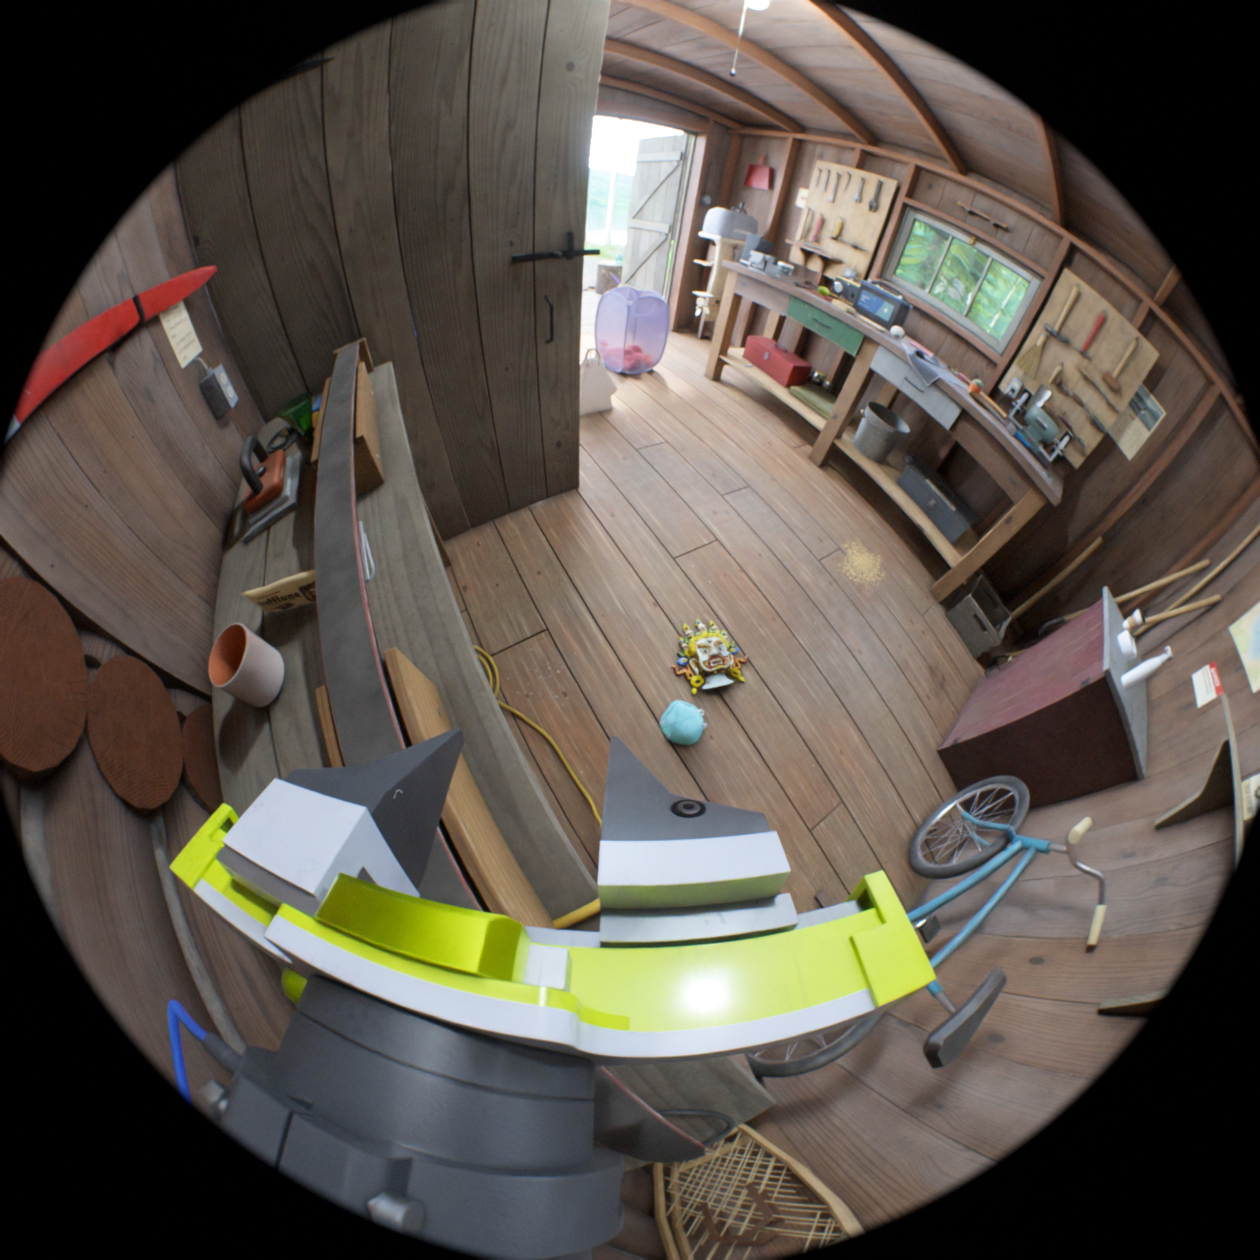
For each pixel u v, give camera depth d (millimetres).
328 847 55
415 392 865
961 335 1083
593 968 50
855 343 1278
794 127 732
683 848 68
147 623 195
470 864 205
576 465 1500
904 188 672
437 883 191
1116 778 402
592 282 3659
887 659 1376
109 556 127
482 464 1240
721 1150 220
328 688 241
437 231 491
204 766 238
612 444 1807
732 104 678
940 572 1678
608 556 1468
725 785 1107
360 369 509
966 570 1339
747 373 2009
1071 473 919
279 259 296
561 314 895
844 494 1846
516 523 1509
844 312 1220
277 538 425
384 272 512
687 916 61
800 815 1071
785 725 1214
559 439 1338
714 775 1120
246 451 363
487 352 890
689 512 1622
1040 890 436
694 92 612
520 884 253
